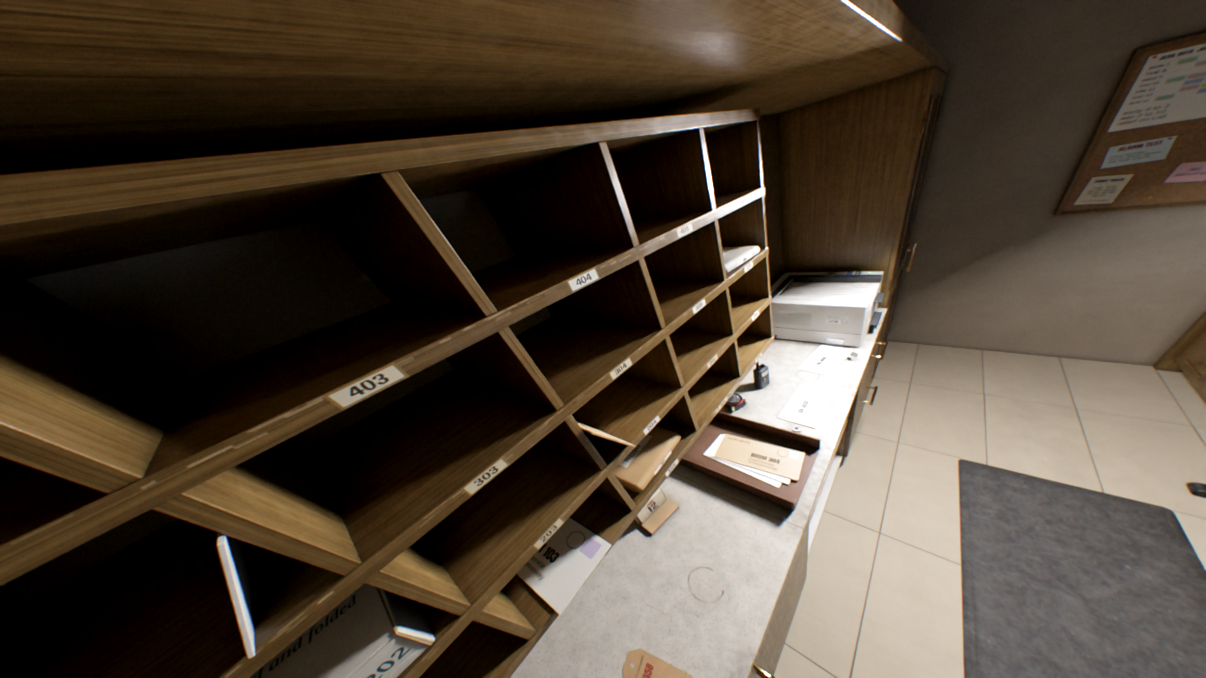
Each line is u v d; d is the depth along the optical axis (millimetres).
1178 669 899
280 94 186
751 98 677
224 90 169
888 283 1449
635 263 414
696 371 591
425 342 250
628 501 502
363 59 173
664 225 494
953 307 2092
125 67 135
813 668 1062
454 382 479
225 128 210
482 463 308
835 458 1605
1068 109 1369
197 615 234
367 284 418
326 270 386
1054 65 1318
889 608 1148
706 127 469
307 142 273
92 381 202
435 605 293
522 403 386
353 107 228
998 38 1346
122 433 179
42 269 237
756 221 689
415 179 266
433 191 385
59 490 170
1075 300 1755
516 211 476
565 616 710
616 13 193
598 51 241
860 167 1228
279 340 369
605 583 750
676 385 562
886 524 1384
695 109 631
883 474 1578
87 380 199
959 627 1068
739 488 880
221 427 194
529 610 425
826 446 938
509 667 377
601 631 672
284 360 300
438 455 334
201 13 118
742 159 623
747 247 690
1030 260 1745
